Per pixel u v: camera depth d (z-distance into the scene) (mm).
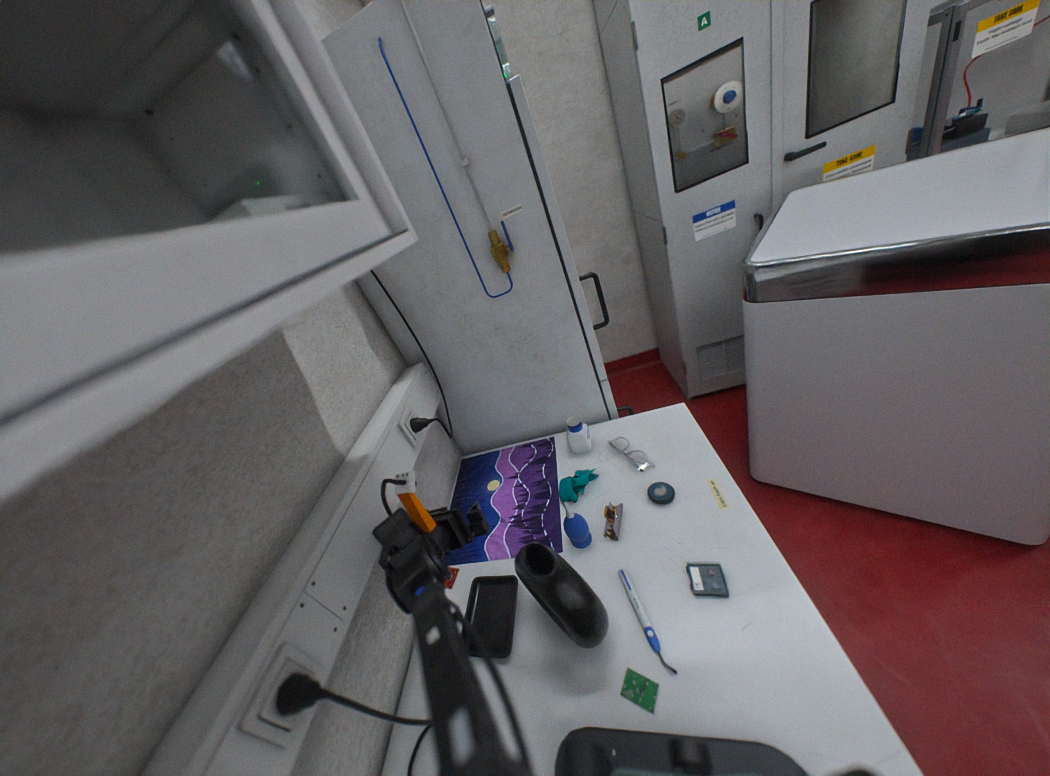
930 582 1013
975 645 886
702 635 556
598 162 1865
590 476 906
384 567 506
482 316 944
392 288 926
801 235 1014
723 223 1492
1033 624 875
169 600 395
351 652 595
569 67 1667
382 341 970
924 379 898
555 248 828
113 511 373
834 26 1409
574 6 1552
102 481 372
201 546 438
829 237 939
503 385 1063
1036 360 755
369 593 670
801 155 1300
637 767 448
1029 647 848
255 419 555
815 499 1323
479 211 800
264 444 557
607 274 2184
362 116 723
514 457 1099
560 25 1590
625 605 635
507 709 239
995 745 761
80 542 344
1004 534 994
